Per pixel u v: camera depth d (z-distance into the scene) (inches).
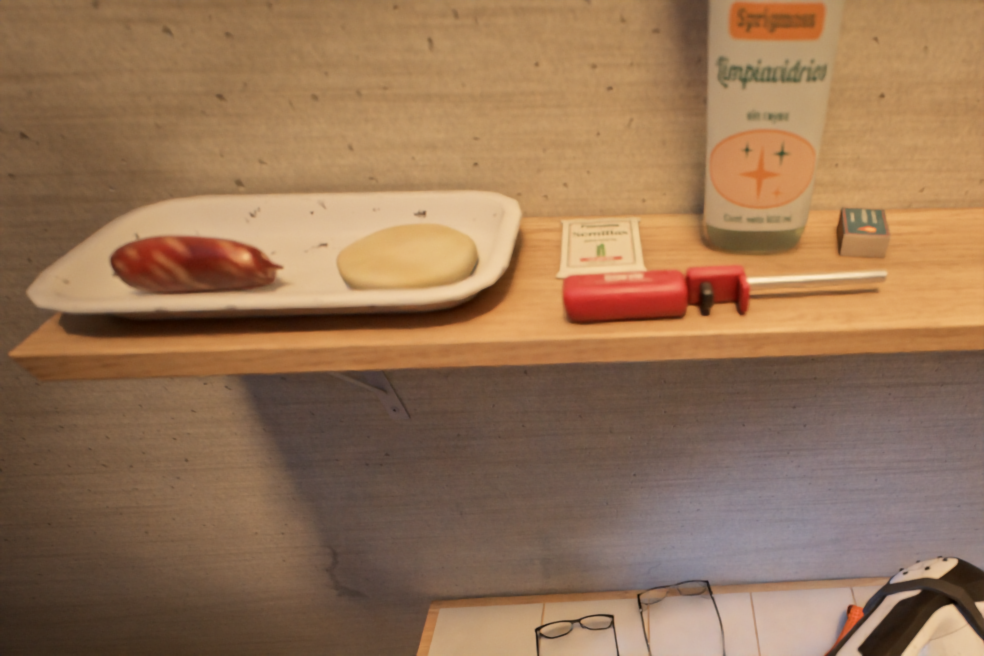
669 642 34.39
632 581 36.28
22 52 12.95
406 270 13.48
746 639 34.55
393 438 24.12
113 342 12.45
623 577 35.75
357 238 15.61
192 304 11.82
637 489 28.20
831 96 14.69
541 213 16.69
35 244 16.52
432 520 29.29
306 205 15.32
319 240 15.53
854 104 14.87
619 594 36.64
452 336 12.66
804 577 37.34
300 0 12.52
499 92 14.16
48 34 12.73
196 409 22.09
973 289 14.09
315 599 35.60
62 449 23.43
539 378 21.89
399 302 12.06
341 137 14.76
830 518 31.55
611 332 12.80
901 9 13.31
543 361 13.20
